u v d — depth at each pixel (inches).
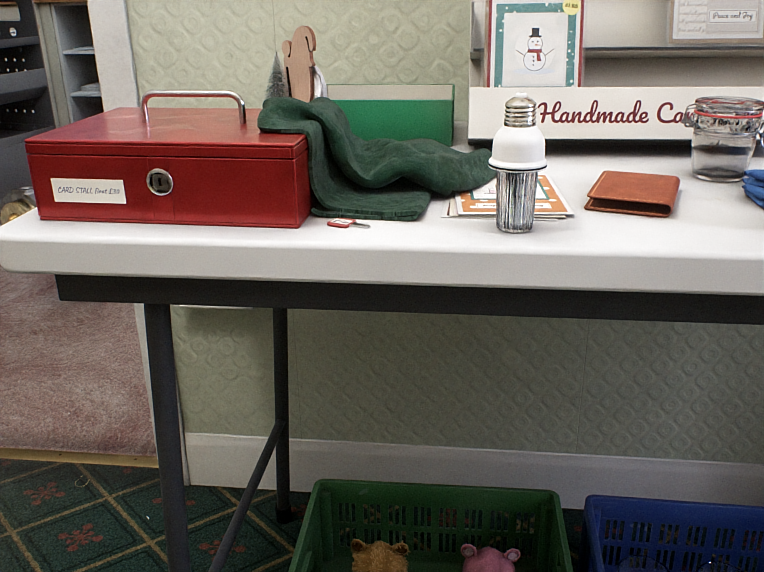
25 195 80.70
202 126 28.20
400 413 55.37
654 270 23.74
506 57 35.55
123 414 69.73
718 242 24.16
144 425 67.95
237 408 56.91
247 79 47.35
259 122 26.86
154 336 28.61
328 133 28.02
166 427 30.17
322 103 31.67
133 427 67.67
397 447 56.36
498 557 43.92
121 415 69.57
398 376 54.20
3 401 72.24
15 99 117.46
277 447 53.05
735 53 35.67
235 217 26.34
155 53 47.42
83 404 71.49
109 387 74.41
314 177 27.21
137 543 53.71
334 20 45.38
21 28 119.42
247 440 57.73
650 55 36.46
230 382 56.10
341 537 53.95
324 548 50.46
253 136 26.25
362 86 43.24
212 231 26.06
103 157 26.25
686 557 51.55
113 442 65.52
